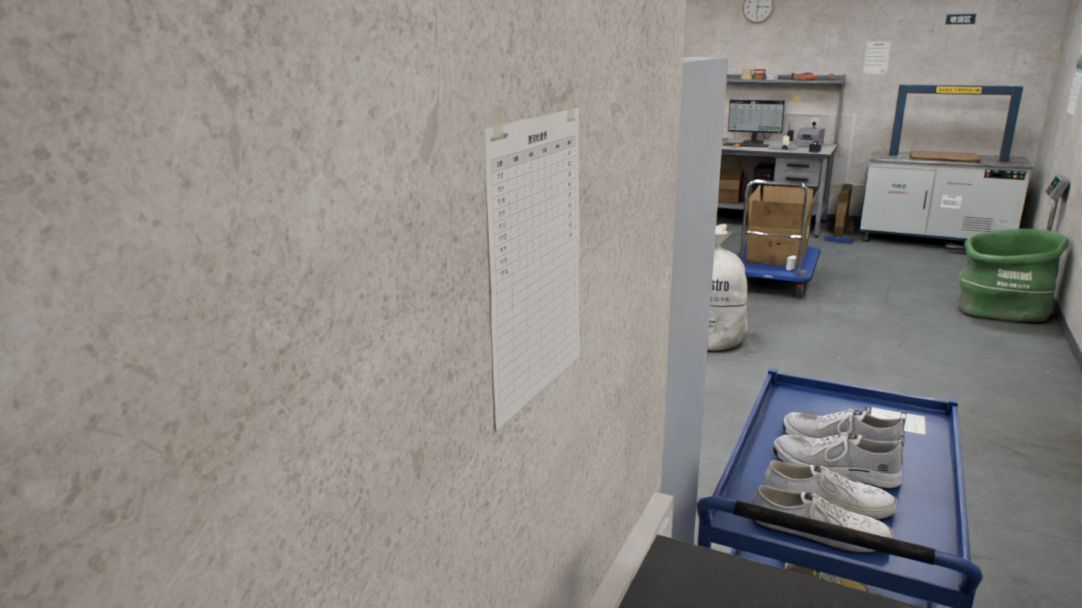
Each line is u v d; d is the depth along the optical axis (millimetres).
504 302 728
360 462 556
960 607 1366
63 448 348
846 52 7280
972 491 3199
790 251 5639
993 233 5284
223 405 431
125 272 364
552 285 825
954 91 6548
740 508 1423
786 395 2166
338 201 495
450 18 583
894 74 7161
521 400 793
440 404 649
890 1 6995
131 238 364
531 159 740
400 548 622
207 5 385
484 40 632
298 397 486
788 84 7593
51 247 331
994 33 6726
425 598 671
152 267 377
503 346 740
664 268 1237
